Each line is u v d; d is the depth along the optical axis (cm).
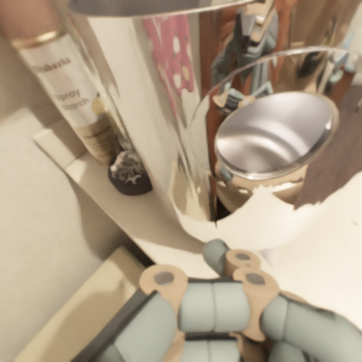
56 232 44.0
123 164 30.0
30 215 38.2
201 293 5.5
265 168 28.1
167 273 6.0
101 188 32.4
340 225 21.8
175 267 6.4
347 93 6.2
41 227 40.9
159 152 11.0
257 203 11.5
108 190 31.9
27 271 43.0
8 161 32.0
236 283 5.8
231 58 5.7
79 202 45.0
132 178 28.7
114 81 8.9
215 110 7.1
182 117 8.0
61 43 22.2
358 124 7.3
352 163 9.8
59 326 45.8
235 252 9.2
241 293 5.6
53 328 45.9
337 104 6.5
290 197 11.0
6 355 49.2
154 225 26.2
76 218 46.3
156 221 26.6
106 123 30.1
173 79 6.9
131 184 28.4
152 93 7.8
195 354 5.8
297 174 9.2
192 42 5.7
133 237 25.8
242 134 31.1
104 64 8.6
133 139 12.6
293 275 19.7
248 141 30.9
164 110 8.2
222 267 9.0
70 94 25.1
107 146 32.1
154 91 7.7
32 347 44.8
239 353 5.9
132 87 8.3
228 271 8.6
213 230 15.8
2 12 19.2
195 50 5.9
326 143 7.8
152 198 29.1
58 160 36.1
